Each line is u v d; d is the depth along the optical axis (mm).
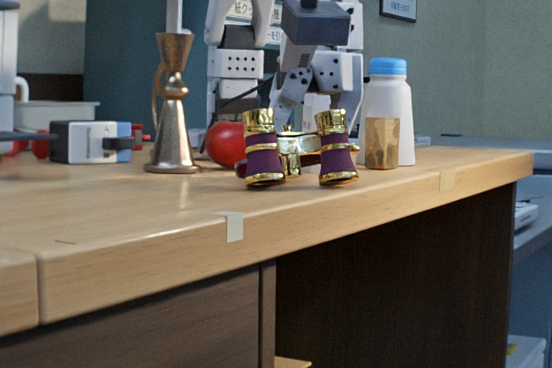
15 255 388
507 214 1247
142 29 1210
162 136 793
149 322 509
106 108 1241
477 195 1264
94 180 714
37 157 880
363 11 2295
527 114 3226
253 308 616
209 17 924
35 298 395
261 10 931
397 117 937
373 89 941
